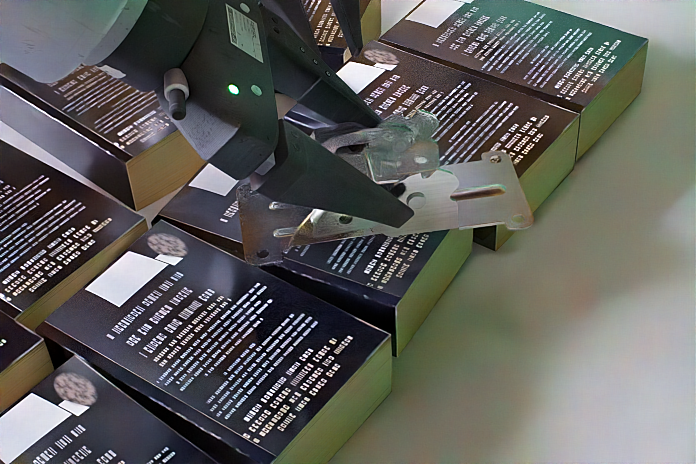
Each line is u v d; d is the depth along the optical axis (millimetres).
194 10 521
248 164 525
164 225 699
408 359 672
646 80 877
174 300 650
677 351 667
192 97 520
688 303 696
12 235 700
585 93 788
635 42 831
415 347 679
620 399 642
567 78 802
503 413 638
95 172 795
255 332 628
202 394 599
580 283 713
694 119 836
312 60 617
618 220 756
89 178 808
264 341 623
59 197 725
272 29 601
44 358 638
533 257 733
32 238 696
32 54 489
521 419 634
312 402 589
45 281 668
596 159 806
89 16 478
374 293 651
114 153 762
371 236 685
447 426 633
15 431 584
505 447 620
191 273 666
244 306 644
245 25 569
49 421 587
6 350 626
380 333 623
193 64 518
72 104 806
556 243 742
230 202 716
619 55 819
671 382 650
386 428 634
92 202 719
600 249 736
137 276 666
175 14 514
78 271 675
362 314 662
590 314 693
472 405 644
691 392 643
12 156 759
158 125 780
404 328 666
